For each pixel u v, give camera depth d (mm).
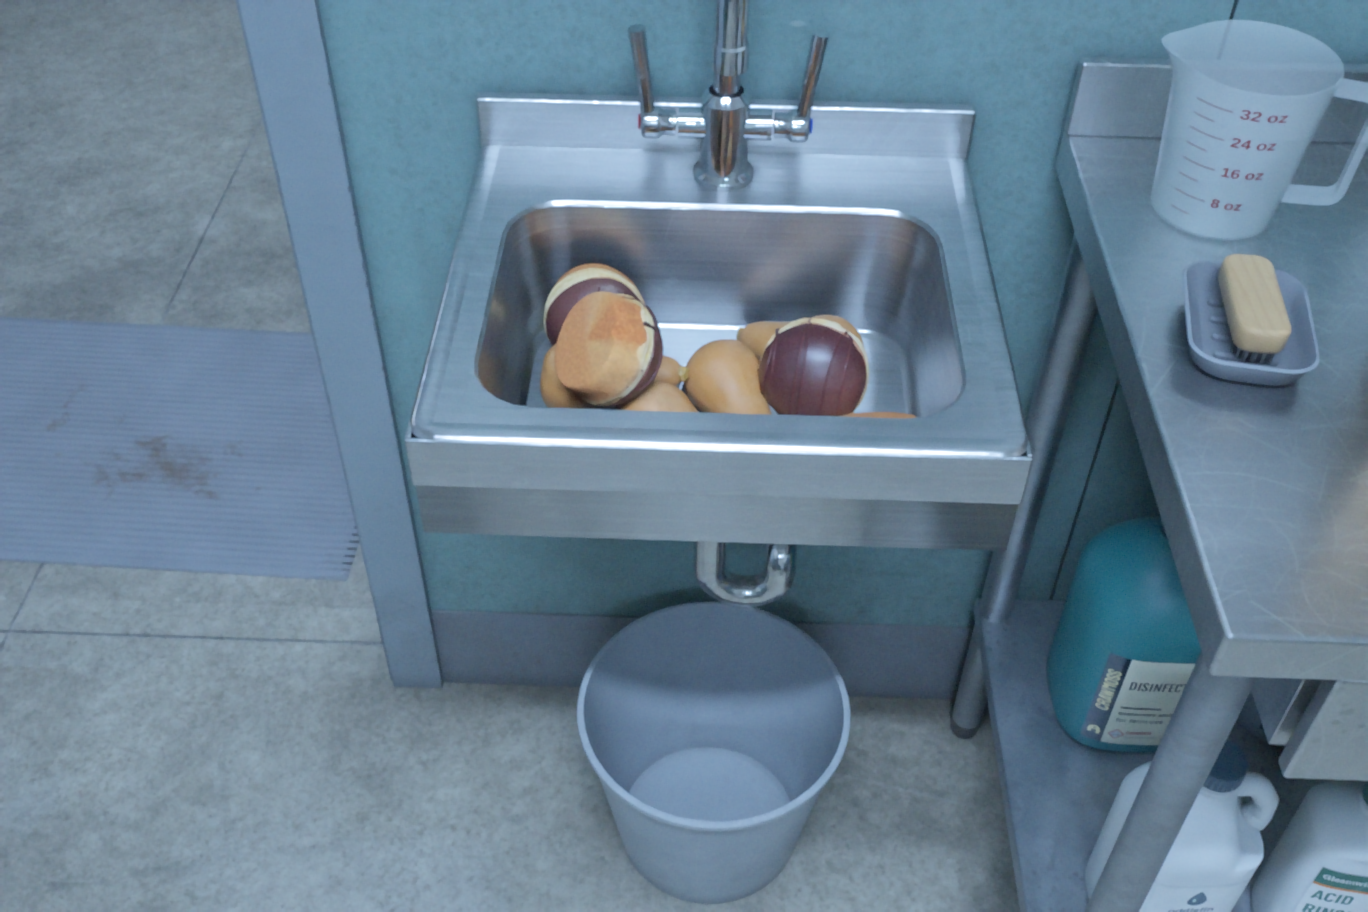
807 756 1627
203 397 2224
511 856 1639
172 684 1816
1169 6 1134
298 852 1640
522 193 1174
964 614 1691
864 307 1220
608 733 1606
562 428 959
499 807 1687
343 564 1970
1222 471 897
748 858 1496
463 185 1279
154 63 3025
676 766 1729
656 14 1154
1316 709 859
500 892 1606
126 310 2390
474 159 1259
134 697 1800
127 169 2715
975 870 1632
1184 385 958
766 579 1354
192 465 2109
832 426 965
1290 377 939
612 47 1176
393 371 1444
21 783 1705
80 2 3233
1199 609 842
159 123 2842
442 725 1773
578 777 1719
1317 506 874
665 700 1679
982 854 1647
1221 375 953
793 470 960
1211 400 947
